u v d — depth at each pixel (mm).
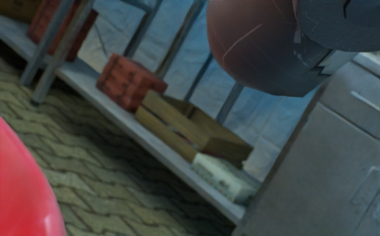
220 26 173
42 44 4242
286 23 163
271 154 4349
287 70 171
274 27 165
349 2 155
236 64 173
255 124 4415
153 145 3621
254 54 170
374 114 3033
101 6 5202
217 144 3663
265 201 3218
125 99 3908
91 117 4374
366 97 3062
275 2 163
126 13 5086
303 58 168
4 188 268
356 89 3089
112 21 5138
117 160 3934
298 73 172
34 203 251
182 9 4850
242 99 4515
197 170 3552
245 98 4503
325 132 3128
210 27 176
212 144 3644
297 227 3123
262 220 3210
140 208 3507
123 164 3925
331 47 165
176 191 3971
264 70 171
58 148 3666
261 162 4367
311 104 3199
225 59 175
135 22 5025
